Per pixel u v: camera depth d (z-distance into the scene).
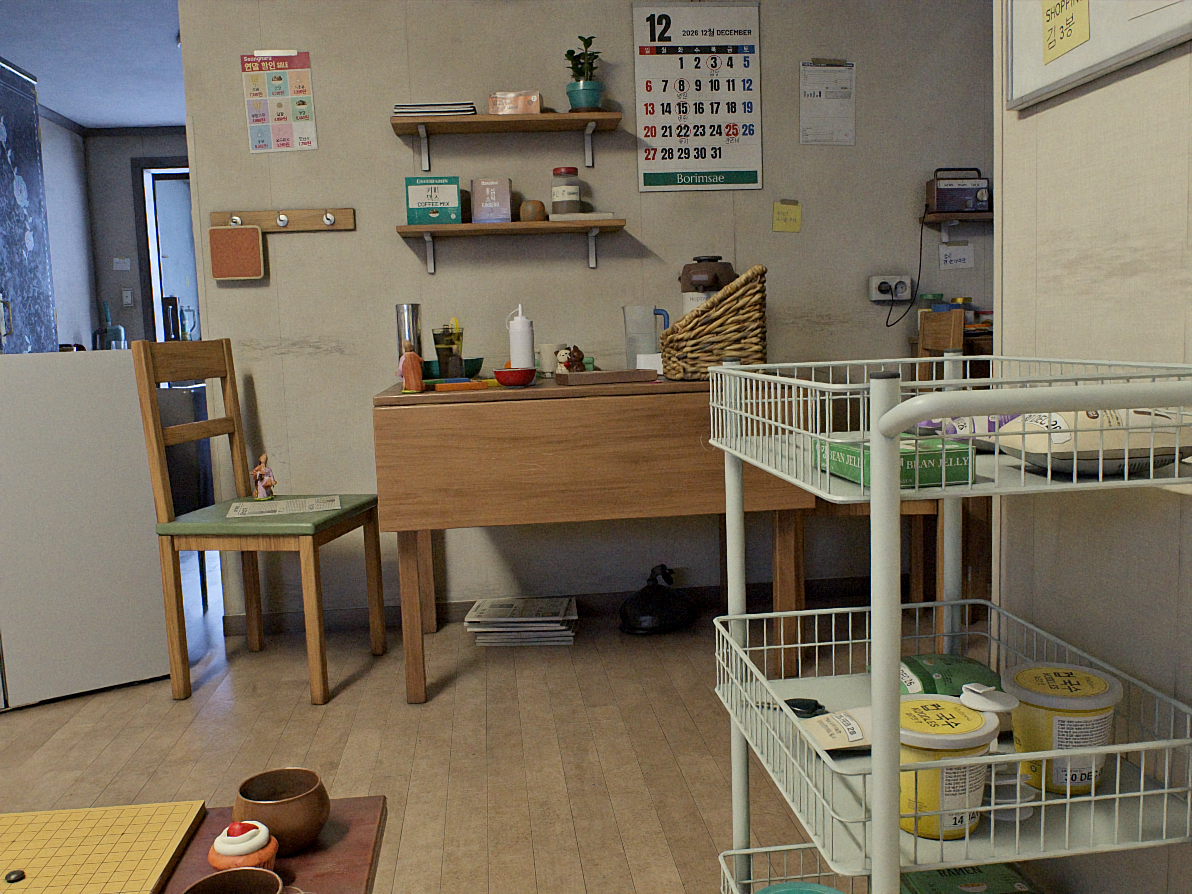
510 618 2.818
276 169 2.905
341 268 2.953
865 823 0.792
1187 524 0.928
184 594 3.563
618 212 3.014
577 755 2.086
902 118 3.067
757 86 3.008
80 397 2.482
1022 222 1.188
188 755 2.155
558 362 2.808
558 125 2.882
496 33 2.925
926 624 2.883
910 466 0.793
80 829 1.273
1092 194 1.048
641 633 2.886
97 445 2.512
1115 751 0.804
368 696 2.477
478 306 3.004
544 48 2.942
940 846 0.800
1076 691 0.902
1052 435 0.798
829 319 3.112
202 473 3.371
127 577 2.574
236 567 3.016
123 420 2.542
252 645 2.862
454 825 1.805
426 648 2.844
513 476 2.307
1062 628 1.145
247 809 1.210
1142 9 0.931
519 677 2.575
